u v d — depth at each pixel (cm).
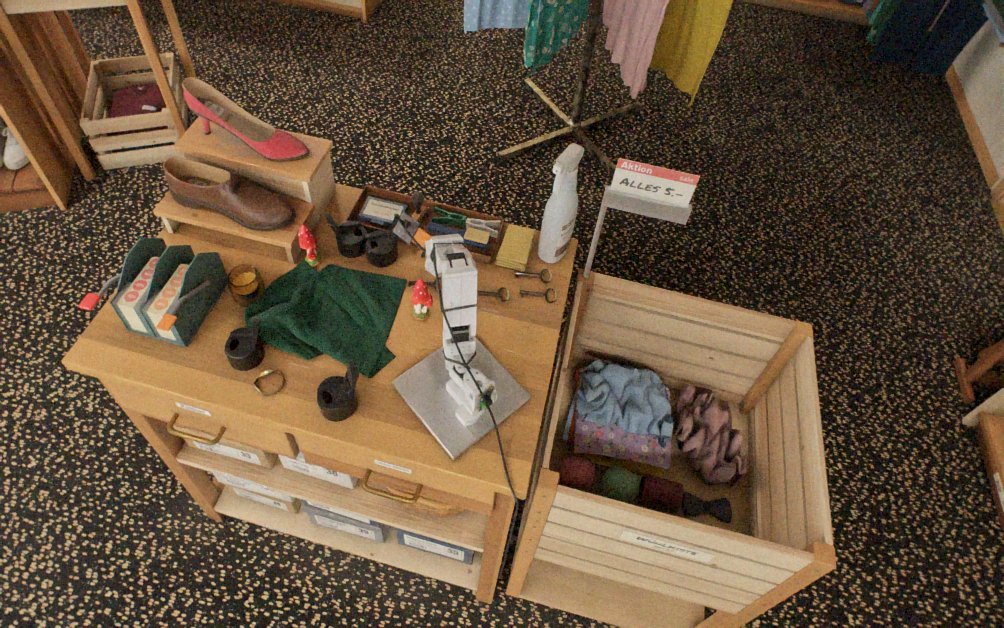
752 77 326.9
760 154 288.0
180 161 122.4
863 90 326.6
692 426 139.7
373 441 103.9
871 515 186.4
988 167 287.8
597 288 136.8
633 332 144.7
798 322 130.2
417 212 133.2
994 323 235.2
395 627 160.3
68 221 236.5
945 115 317.5
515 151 271.1
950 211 272.6
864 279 244.7
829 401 209.7
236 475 140.2
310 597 163.2
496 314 121.3
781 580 109.7
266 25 327.4
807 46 350.1
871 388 214.0
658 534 109.0
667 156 282.6
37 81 216.6
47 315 210.4
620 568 124.7
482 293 123.5
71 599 159.0
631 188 113.7
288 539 171.7
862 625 167.5
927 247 258.0
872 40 324.3
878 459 197.8
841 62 342.1
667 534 107.1
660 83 317.7
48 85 241.7
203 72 299.1
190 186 119.4
